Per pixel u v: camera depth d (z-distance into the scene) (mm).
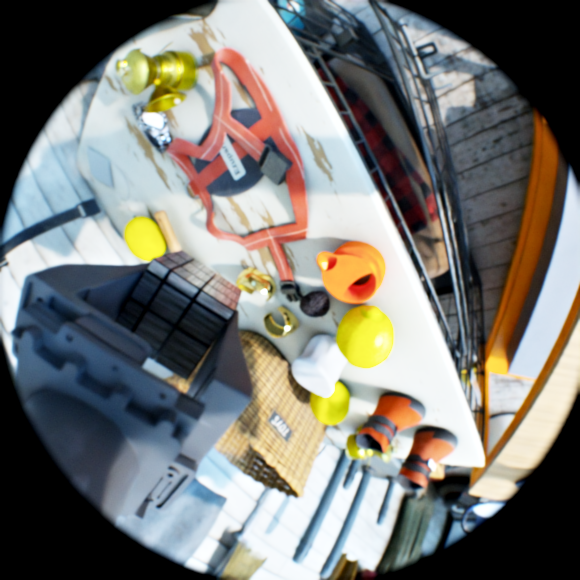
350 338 325
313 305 366
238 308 532
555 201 510
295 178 307
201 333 157
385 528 1145
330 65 688
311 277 391
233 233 424
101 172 521
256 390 464
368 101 688
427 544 1448
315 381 398
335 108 273
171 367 160
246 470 617
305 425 520
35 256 483
